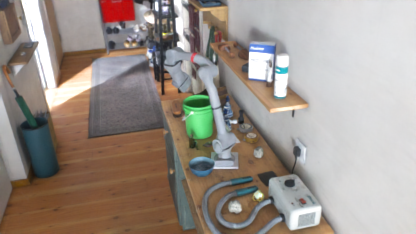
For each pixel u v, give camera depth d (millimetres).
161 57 4270
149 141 3532
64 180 3029
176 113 2297
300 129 1645
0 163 2773
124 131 3712
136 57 5782
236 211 1528
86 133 3710
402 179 1051
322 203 1537
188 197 2137
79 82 4940
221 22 2578
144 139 3568
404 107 1006
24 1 4234
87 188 2926
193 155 1937
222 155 1828
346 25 1211
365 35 1125
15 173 2928
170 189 2802
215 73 1722
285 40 1671
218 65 2889
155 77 4913
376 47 1084
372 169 1180
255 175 1766
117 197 2817
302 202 1418
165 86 4718
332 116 1371
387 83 1059
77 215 2654
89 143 3536
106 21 5948
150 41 5070
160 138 3575
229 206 1540
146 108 4159
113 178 3031
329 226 1455
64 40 5893
